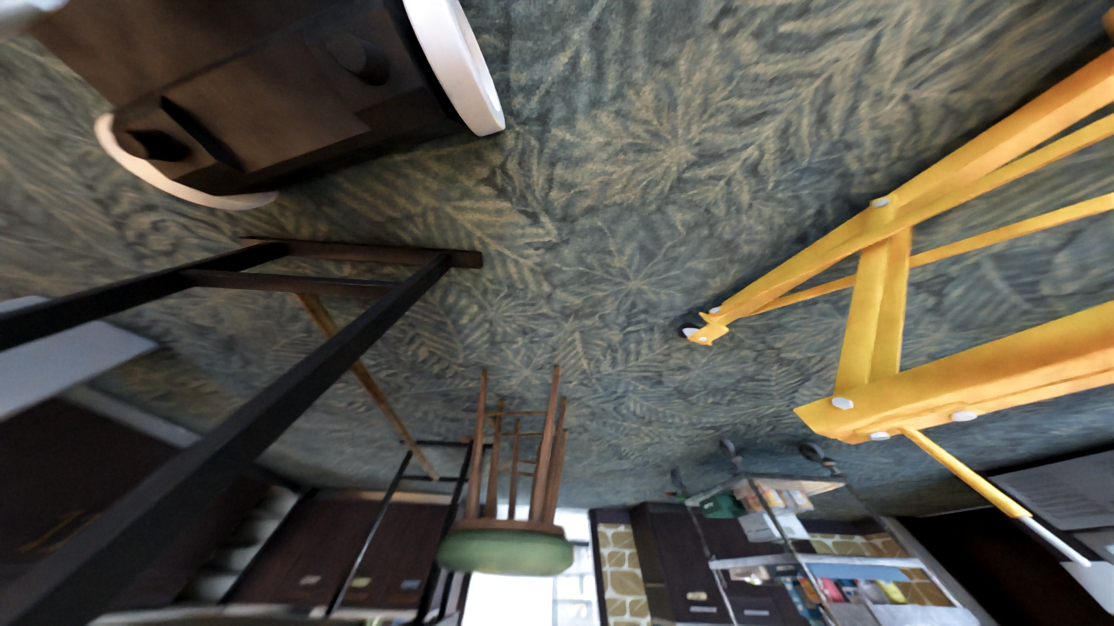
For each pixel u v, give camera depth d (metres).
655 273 0.733
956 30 0.404
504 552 0.553
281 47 0.315
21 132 0.536
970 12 0.392
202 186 0.429
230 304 0.866
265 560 2.161
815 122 0.488
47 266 0.777
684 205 0.601
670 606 2.060
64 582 0.146
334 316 0.892
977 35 0.407
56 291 0.847
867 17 0.398
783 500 1.252
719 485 1.443
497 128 0.422
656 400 1.228
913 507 2.526
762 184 0.565
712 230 0.640
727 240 0.657
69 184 0.607
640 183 0.570
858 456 1.647
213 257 0.557
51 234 0.701
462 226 0.652
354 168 0.566
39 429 1.129
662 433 1.488
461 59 0.314
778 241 0.655
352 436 1.655
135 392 1.322
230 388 1.265
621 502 2.735
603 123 0.498
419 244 0.690
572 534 4.586
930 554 2.565
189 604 1.745
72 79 0.475
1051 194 0.562
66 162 0.574
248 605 1.945
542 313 0.854
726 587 2.137
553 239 0.669
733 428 1.415
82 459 1.247
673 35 0.417
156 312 0.903
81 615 0.153
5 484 1.069
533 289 0.785
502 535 0.581
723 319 0.746
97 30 0.323
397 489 2.617
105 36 0.327
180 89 0.345
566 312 0.847
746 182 0.563
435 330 0.927
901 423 0.381
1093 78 0.391
